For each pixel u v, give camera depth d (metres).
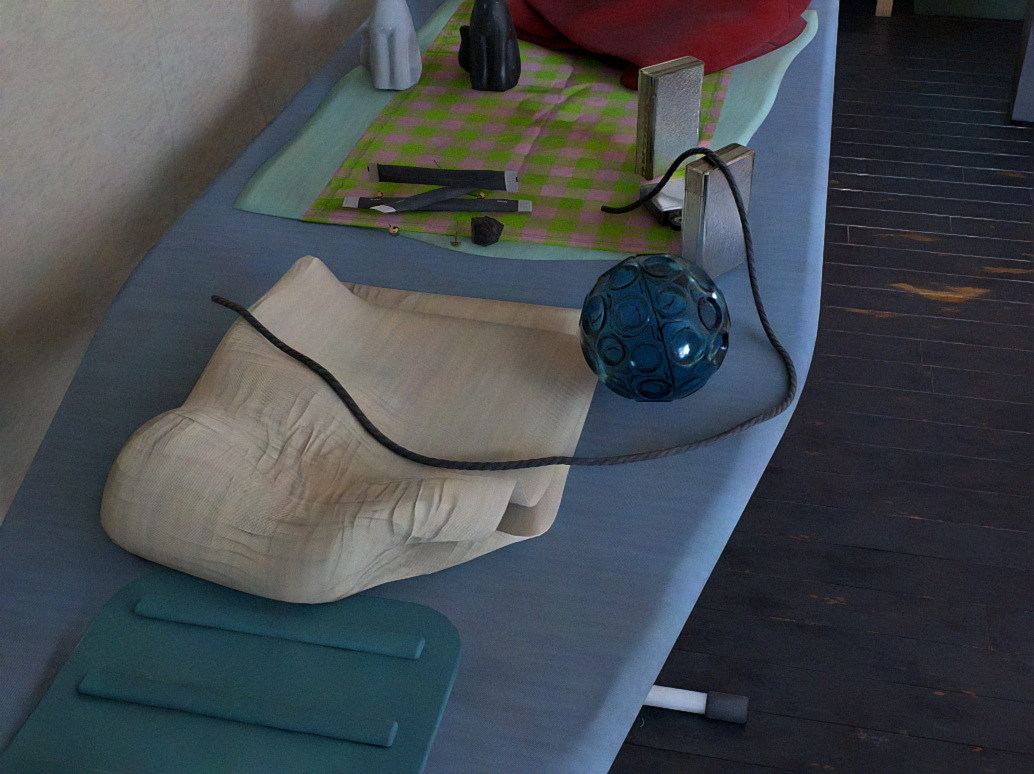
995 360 2.226
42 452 0.585
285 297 0.636
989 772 1.514
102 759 0.436
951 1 3.651
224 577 0.497
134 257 0.860
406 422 0.585
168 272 0.716
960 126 3.041
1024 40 3.017
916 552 1.827
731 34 0.941
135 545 0.504
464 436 0.582
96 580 0.513
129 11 0.818
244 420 0.537
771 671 1.646
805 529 1.869
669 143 0.795
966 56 3.413
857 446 2.030
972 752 1.538
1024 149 2.931
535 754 0.441
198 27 0.913
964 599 1.749
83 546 0.530
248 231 0.755
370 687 0.461
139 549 0.505
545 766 0.437
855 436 2.052
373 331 0.655
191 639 0.481
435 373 0.624
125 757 0.436
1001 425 2.072
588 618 0.494
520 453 0.572
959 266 2.495
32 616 0.497
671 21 0.957
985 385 2.164
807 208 0.773
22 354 0.745
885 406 2.118
